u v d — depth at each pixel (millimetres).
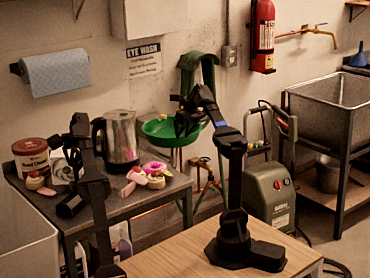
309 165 3767
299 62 3386
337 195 3103
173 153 2598
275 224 3023
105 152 2184
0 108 2217
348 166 3017
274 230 2027
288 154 3610
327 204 3231
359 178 3536
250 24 2946
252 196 3005
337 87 3552
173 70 2750
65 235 1810
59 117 2406
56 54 2191
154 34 2425
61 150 2057
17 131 2297
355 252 3084
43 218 1888
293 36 3272
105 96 2529
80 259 2433
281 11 3135
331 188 3319
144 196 2016
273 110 3035
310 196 3329
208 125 3035
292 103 3218
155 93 2721
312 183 3489
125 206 1949
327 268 2952
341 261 3008
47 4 2215
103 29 2418
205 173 3141
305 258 1856
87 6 2333
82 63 2243
